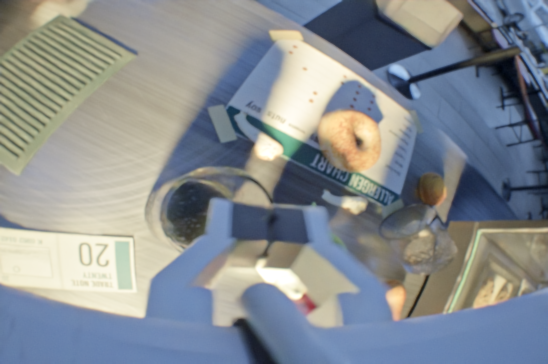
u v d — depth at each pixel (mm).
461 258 431
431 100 2140
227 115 326
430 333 50
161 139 291
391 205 435
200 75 315
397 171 449
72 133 245
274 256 83
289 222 83
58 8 223
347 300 63
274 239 77
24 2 194
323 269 75
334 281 73
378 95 449
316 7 1675
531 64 2228
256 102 345
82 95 248
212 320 53
